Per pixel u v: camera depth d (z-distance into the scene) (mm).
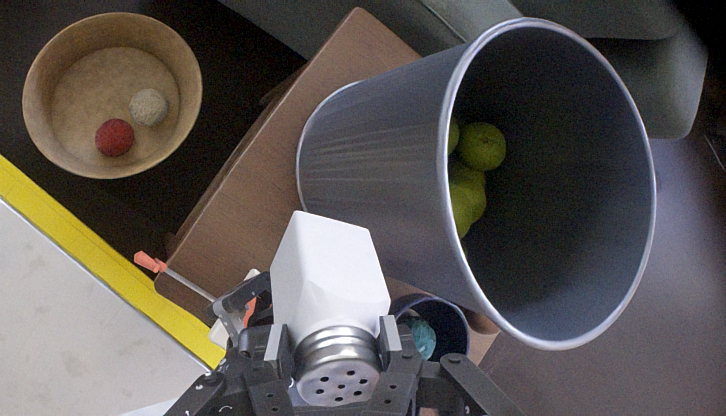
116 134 942
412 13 517
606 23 415
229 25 971
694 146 1293
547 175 460
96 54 935
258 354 228
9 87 930
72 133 988
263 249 599
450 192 452
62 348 589
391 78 385
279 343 225
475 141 476
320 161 500
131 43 918
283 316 256
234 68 1009
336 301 230
